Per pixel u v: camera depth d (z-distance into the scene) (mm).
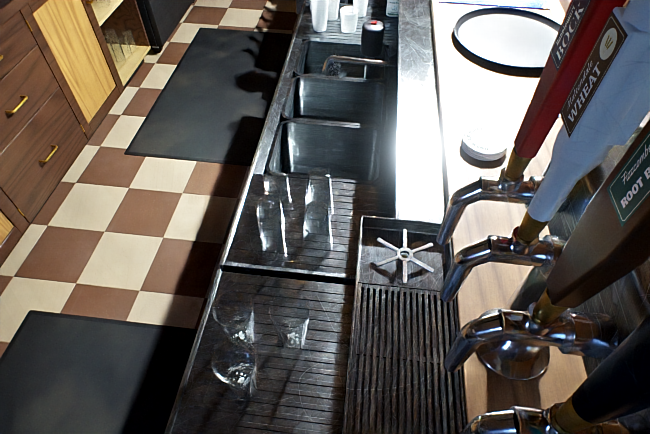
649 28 243
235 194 2360
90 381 1715
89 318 1887
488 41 1321
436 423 646
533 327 359
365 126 1551
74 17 2246
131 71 2866
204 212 2277
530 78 1206
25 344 1807
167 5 3138
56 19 2120
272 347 1031
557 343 368
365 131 1553
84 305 1930
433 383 685
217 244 2148
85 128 2412
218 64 3152
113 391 1692
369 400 695
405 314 791
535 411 327
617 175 257
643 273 353
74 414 1637
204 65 3142
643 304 339
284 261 1184
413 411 656
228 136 2652
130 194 2351
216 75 3063
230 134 2664
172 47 3303
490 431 333
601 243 268
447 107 1119
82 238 2162
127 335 1837
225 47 3301
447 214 517
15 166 1946
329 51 1946
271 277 1153
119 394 1685
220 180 2425
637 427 313
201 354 1019
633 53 253
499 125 1075
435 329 773
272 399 955
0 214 1898
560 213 480
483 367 692
